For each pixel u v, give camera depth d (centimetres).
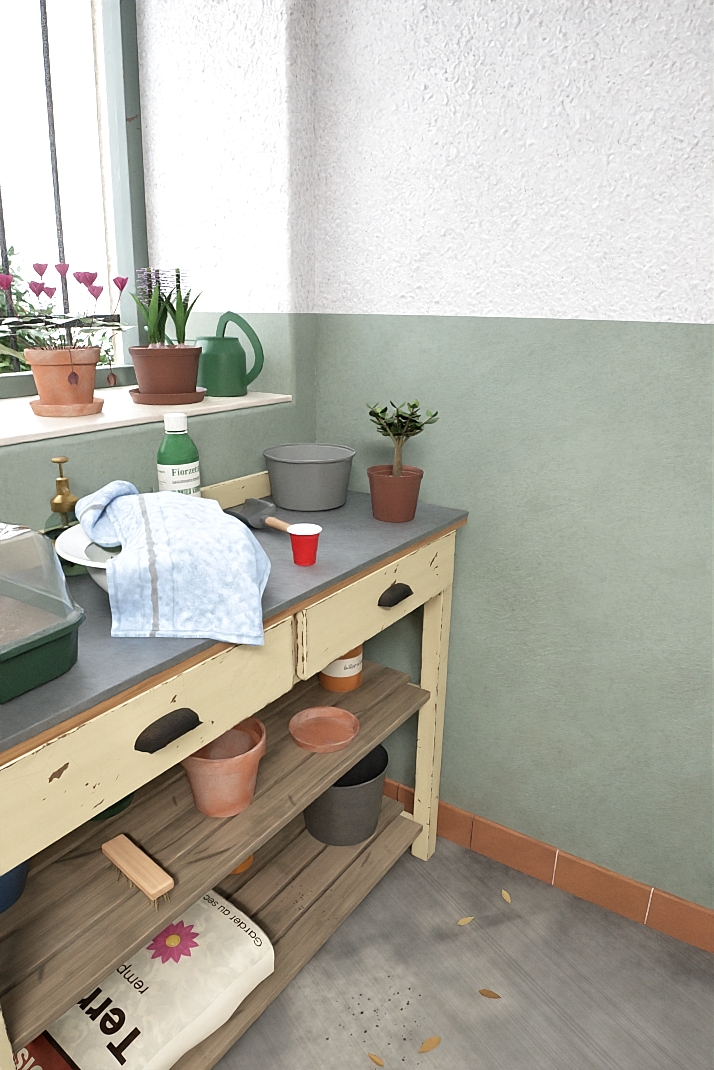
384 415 127.0
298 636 99.3
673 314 112.4
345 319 147.5
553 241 120.0
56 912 90.0
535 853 153.3
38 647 69.5
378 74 129.7
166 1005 101.8
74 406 117.3
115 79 150.2
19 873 89.2
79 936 87.5
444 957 134.9
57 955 83.8
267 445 146.6
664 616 125.6
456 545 146.2
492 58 117.6
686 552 120.7
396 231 136.0
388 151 132.6
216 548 84.3
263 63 133.7
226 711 87.4
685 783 130.9
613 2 105.2
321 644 102.5
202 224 152.4
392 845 150.6
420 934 140.2
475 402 135.9
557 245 119.8
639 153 109.0
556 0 109.6
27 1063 96.2
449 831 165.6
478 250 127.9
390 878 154.6
